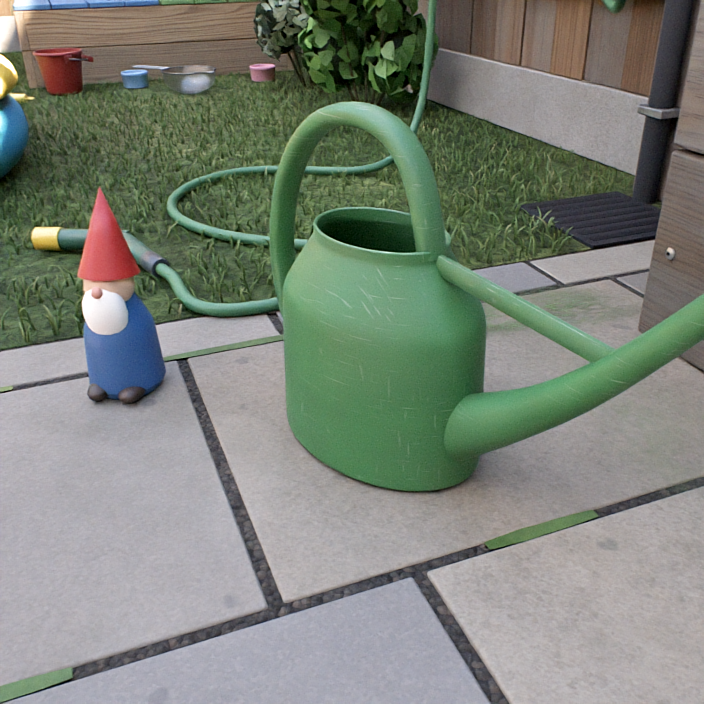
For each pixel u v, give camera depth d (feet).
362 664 1.584
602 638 1.633
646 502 2.043
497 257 3.640
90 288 2.354
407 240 2.194
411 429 1.965
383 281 1.870
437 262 1.872
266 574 1.826
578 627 1.660
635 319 3.017
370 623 1.679
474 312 1.923
